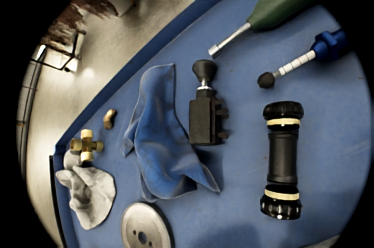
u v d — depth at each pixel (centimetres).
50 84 344.1
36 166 325.9
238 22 23.8
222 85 23.6
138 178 29.3
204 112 20.0
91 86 219.9
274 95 19.9
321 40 15.4
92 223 31.6
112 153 34.2
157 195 19.3
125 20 204.3
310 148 17.1
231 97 22.7
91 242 34.6
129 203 29.6
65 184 37.8
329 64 17.0
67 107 256.6
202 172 18.4
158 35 28.1
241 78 22.3
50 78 354.8
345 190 14.6
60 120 266.2
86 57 248.9
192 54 27.3
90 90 219.4
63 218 38.7
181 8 152.9
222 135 20.2
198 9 26.2
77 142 31.0
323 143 16.5
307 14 18.7
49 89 341.5
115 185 32.3
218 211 21.2
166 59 30.2
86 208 32.1
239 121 21.6
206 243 21.2
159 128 25.0
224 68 23.9
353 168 14.5
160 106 26.8
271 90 20.1
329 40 14.4
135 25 188.8
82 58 257.7
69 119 244.1
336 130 16.0
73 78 263.5
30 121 424.1
